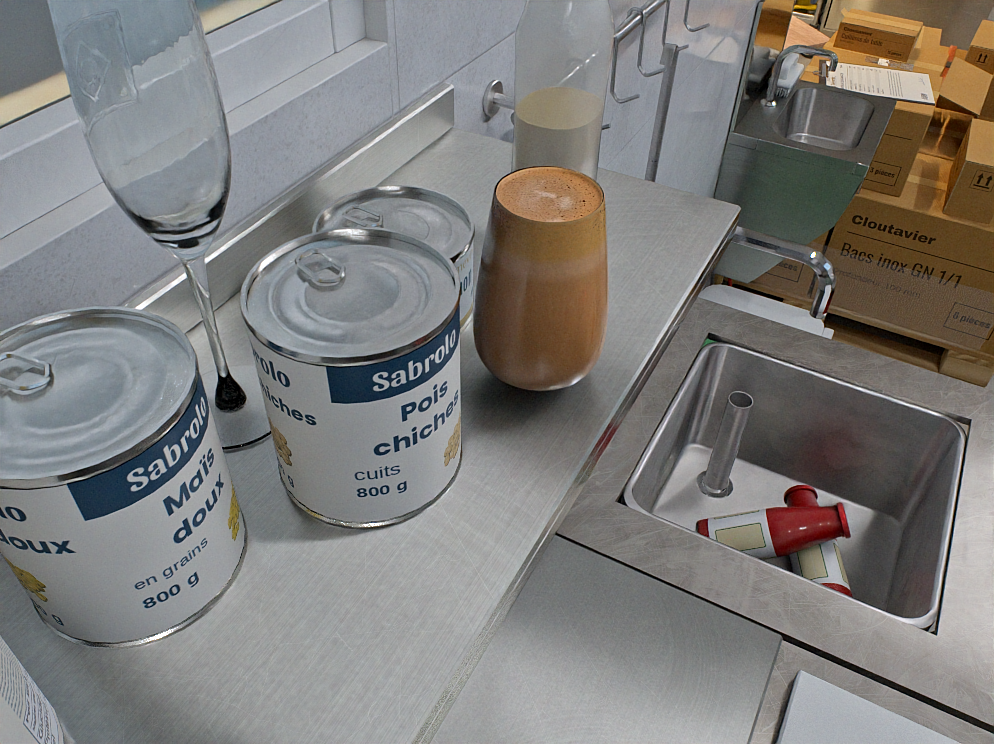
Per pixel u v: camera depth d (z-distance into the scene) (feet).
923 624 3.394
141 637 1.224
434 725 1.221
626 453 4.015
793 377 4.569
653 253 2.028
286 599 1.300
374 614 1.285
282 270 1.304
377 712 1.171
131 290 1.635
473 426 1.585
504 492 1.468
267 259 1.310
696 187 6.198
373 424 1.238
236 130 1.746
